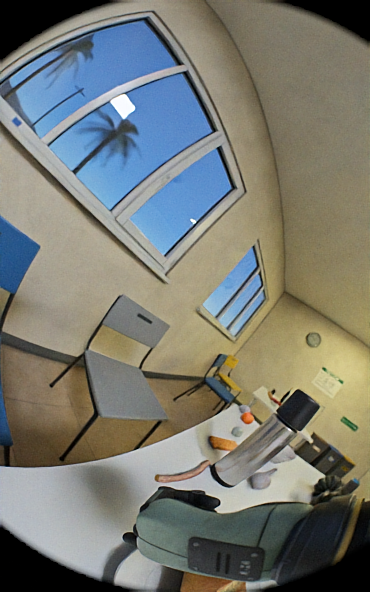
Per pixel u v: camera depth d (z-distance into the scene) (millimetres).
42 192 541
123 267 1073
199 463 272
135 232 1008
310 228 1904
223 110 827
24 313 724
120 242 974
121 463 171
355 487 198
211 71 562
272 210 1872
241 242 1783
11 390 504
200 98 728
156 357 1833
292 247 2506
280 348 3443
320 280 2563
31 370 737
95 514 66
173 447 281
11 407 432
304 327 3406
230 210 1434
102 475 131
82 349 1137
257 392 1692
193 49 381
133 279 1171
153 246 1148
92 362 727
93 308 1060
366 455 1466
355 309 2272
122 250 1009
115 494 112
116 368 849
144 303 1347
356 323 2487
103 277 1010
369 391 2157
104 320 814
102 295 1064
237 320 2870
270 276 2826
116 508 91
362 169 816
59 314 900
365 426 1845
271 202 1776
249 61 537
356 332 2666
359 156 747
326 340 3074
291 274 3159
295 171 1392
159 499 62
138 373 981
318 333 3215
